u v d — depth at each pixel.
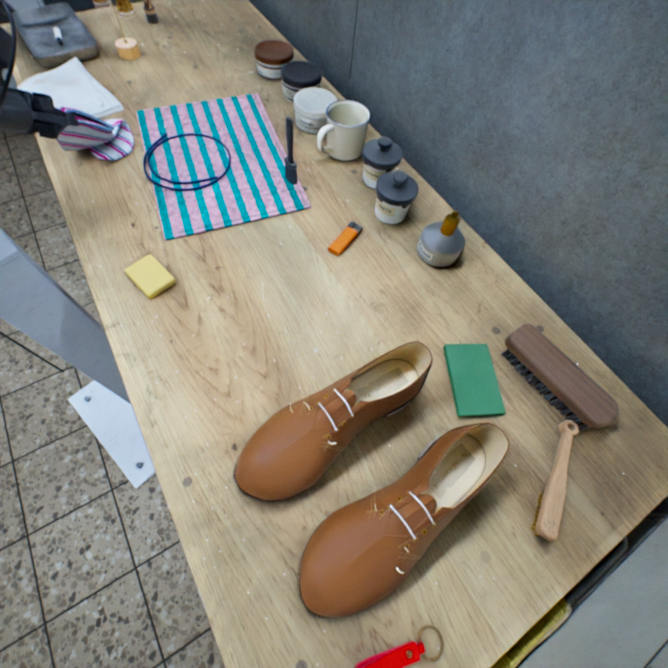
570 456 0.508
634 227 0.498
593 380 0.518
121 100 0.818
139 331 0.554
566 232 0.584
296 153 0.773
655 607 0.437
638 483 0.497
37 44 0.894
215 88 0.865
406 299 0.615
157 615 1.053
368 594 0.382
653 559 0.517
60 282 1.555
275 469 0.426
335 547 0.393
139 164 0.725
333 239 0.667
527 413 0.534
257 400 0.516
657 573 0.487
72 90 0.815
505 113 0.587
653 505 0.485
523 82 0.542
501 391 0.548
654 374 0.560
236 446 0.484
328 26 0.878
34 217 1.712
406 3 0.659
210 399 0.512
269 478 0.424
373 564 0.381
